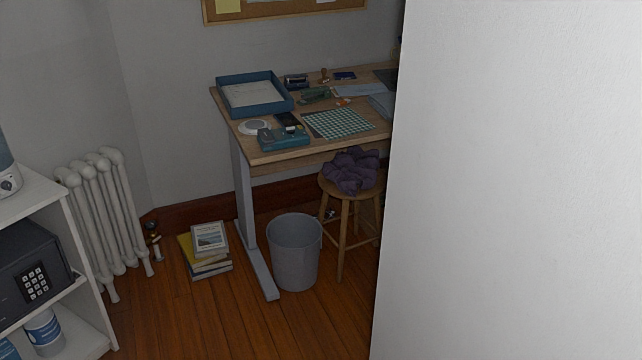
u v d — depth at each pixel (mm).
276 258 1974
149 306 2007
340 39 2214
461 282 626
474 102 526
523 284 514
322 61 2236
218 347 1840
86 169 1721
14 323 1433
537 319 506
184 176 2267
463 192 580
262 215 2528
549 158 445
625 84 361
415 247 722
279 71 2178
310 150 1632
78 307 1812
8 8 1497
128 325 1924
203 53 2000
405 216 731
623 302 403
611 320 418
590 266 427
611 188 391
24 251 1407
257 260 2185
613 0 356
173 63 1974
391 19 2263
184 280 2133
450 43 543
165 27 1889
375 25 2247
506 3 454
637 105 356
